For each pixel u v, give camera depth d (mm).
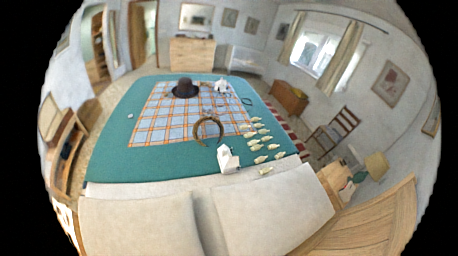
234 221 344
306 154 1665
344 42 1088
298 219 355
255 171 631
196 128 606
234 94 1184
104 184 308
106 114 1156
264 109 1108
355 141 1333
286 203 402
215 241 342
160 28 1918
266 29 2824
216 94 1099
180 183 479
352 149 1289
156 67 2703
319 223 360
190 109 853
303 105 2181
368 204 323
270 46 3034
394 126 708
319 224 359
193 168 546
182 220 300
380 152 480
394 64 505
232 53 2651
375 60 794
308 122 2254
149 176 442
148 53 3309
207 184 515
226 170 554
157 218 264
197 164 568
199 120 611
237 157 540
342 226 353
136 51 2177
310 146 1842
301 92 2059
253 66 3141
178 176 494
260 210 372
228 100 1071
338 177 744
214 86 1213
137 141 539
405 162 271
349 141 1436
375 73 863
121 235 158
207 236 350
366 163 564
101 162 360
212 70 3221
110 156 410
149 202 299
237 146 720
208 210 431
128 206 249
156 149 552
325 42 1498
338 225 391
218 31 2559
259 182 473
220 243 341
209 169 567
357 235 204
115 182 344
